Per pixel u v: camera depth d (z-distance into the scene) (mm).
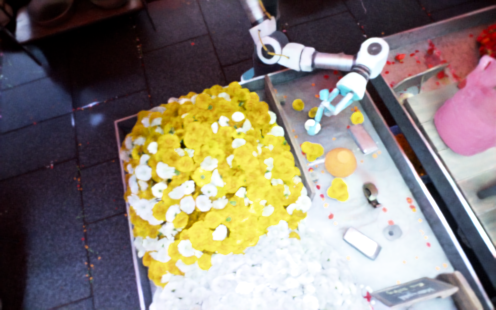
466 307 839
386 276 936
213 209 808
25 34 2291
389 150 1095
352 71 884
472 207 890
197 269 869
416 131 1033
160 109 1036
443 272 915
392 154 1084
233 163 821
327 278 826
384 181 1064
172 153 742
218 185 791
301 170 1006
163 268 838
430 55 1254
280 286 715
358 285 932
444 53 1255
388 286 924
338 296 778
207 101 891
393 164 1087
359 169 1089
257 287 722
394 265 948
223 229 853
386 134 1080
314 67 1016
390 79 1218
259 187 820
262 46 1022
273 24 1021
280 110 1079
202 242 783
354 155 1113
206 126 800
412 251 961
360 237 962
